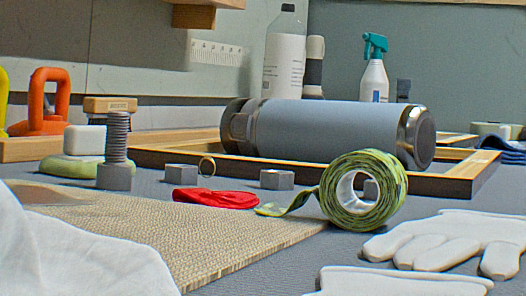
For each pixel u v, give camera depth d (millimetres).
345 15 2405
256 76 2057
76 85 1326
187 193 674
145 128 1581
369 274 427
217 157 894
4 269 307
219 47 1845
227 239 517
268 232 552
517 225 591
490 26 2280
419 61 2328
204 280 410
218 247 489
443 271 478
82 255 374
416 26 2341
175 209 619
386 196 598
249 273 446
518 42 2253
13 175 753
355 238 574
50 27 1255
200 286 408
